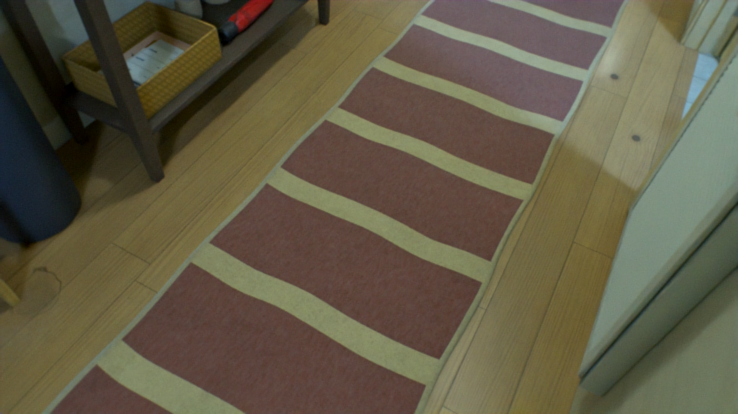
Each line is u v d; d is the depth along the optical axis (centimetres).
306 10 205.6
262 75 181.2
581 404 109.6
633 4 218.4
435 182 154.9
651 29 208.0
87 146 158.1
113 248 137.2
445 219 146.9
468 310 130.0
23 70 139.0
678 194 84.5
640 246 95.1
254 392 116.1
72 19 145.6
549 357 124.4
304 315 127.7
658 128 173.7
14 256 134.5
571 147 166.6
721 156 70.5
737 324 57.1
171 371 118.0
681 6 219.0
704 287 68.0
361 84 179.4
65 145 158.0
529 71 188.1
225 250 137.4
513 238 144.5
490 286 135.2
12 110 114.4
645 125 174.3
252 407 114.2
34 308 126.2
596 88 184.7
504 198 152.0
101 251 136.5
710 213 63.9
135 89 128.5
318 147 160.9
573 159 163.5
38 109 147.3
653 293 74.4
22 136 118.5
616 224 149.0
